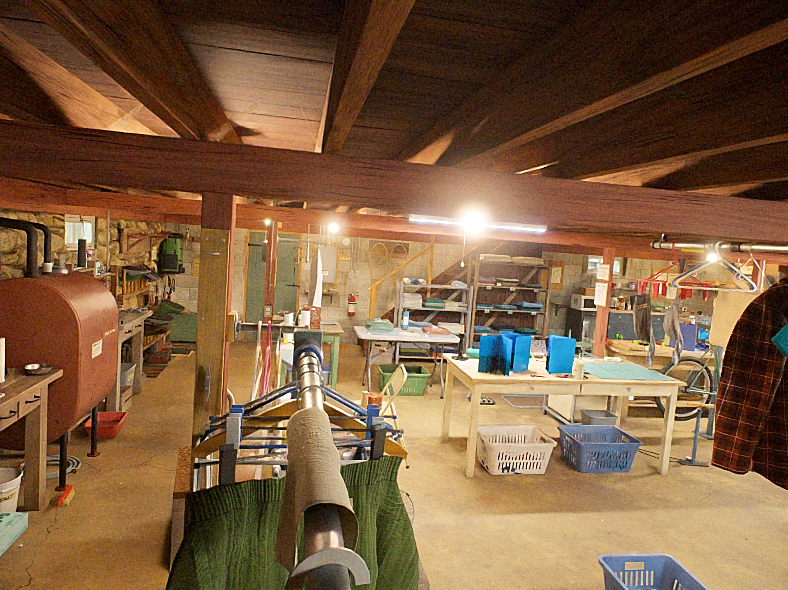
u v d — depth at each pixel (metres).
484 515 3.527
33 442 3.136
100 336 3.654
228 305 1.581
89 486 3.517
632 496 3.976
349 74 0.794
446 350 7.858
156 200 4.768
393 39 0.643
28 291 3.227
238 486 0.781
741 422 1.804
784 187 1.820
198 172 1.495
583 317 8.993
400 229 5.222
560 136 1.777
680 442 5.254
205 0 0.997
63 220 4.632
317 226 8.575
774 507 3.971
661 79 0.712
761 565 3.181
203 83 1.515
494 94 1.298
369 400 4.220
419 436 4.881
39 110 1.387
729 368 1.808
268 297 5.048
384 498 0.935
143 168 1.467
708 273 9.433
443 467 4.240
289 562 0.577
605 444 4.285
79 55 1.393
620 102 0.831
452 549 3.104
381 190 1.599
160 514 3.242
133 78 0.906
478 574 2.885
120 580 2.620
